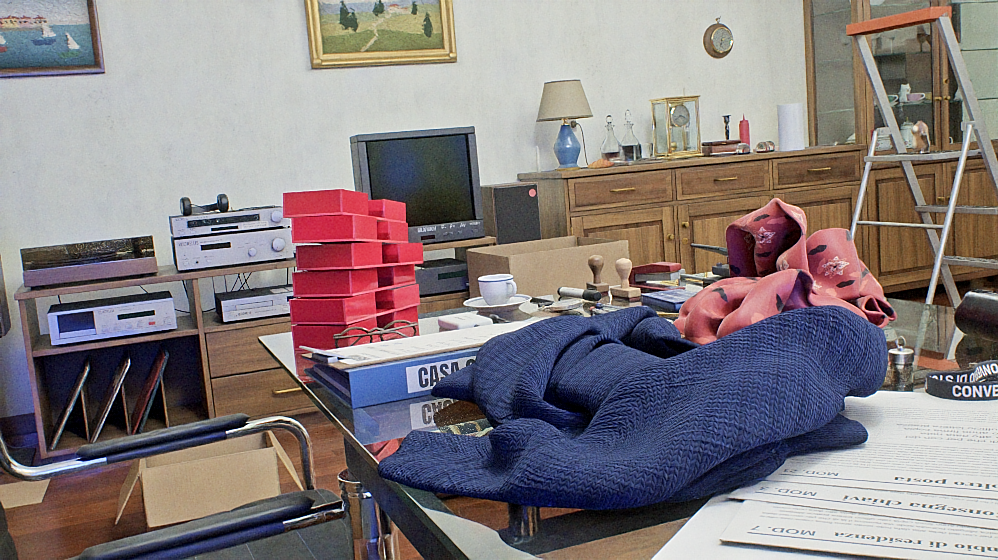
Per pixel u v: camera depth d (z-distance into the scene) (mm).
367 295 1478
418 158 3932
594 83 4948
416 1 4554
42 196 4056
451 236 3990
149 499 2508
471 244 4013
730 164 4692
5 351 4057
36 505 3169
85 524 2954
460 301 4031
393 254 1549
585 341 960
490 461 817
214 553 1463
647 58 5047
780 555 622
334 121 4477
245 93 4320
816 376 790
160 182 4222
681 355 813
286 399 3799
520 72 4794
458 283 4027
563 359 959
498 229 4207
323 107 4453
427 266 4066
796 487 728
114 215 4166
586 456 751
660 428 762
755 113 5324
